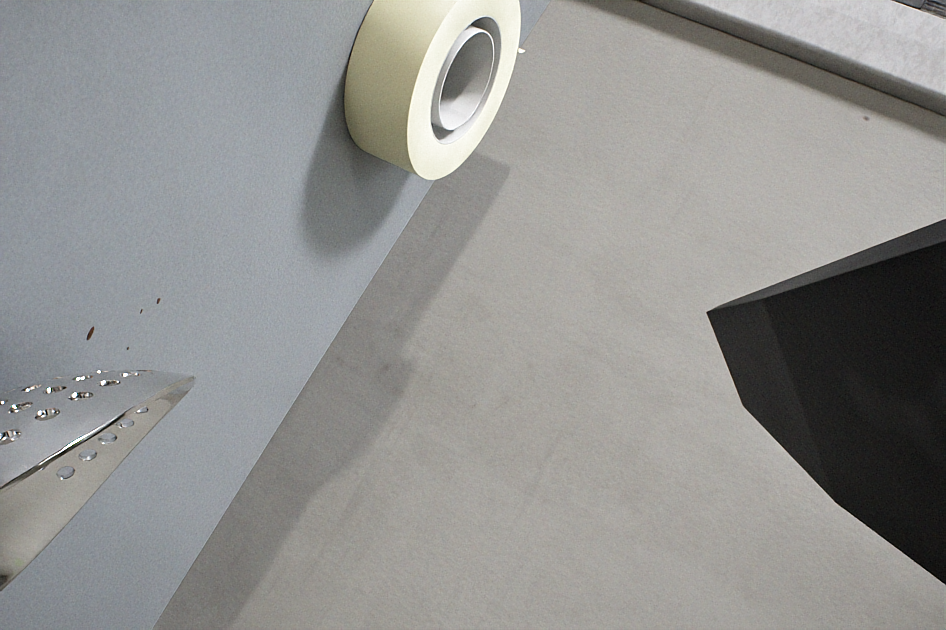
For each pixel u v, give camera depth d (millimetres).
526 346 460
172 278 197
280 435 467
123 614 241
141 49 160
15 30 135
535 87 511
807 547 405
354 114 226
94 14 147
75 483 183
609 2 523
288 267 238
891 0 481
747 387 79
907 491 59
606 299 461
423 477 447
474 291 475
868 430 60
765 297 64
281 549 446
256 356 244
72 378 138
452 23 215
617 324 456
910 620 387
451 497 441
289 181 221
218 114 186
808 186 463
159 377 140
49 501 182
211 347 223
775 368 69
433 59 215
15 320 162
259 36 186
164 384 137
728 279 454
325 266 255
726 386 436
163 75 167
